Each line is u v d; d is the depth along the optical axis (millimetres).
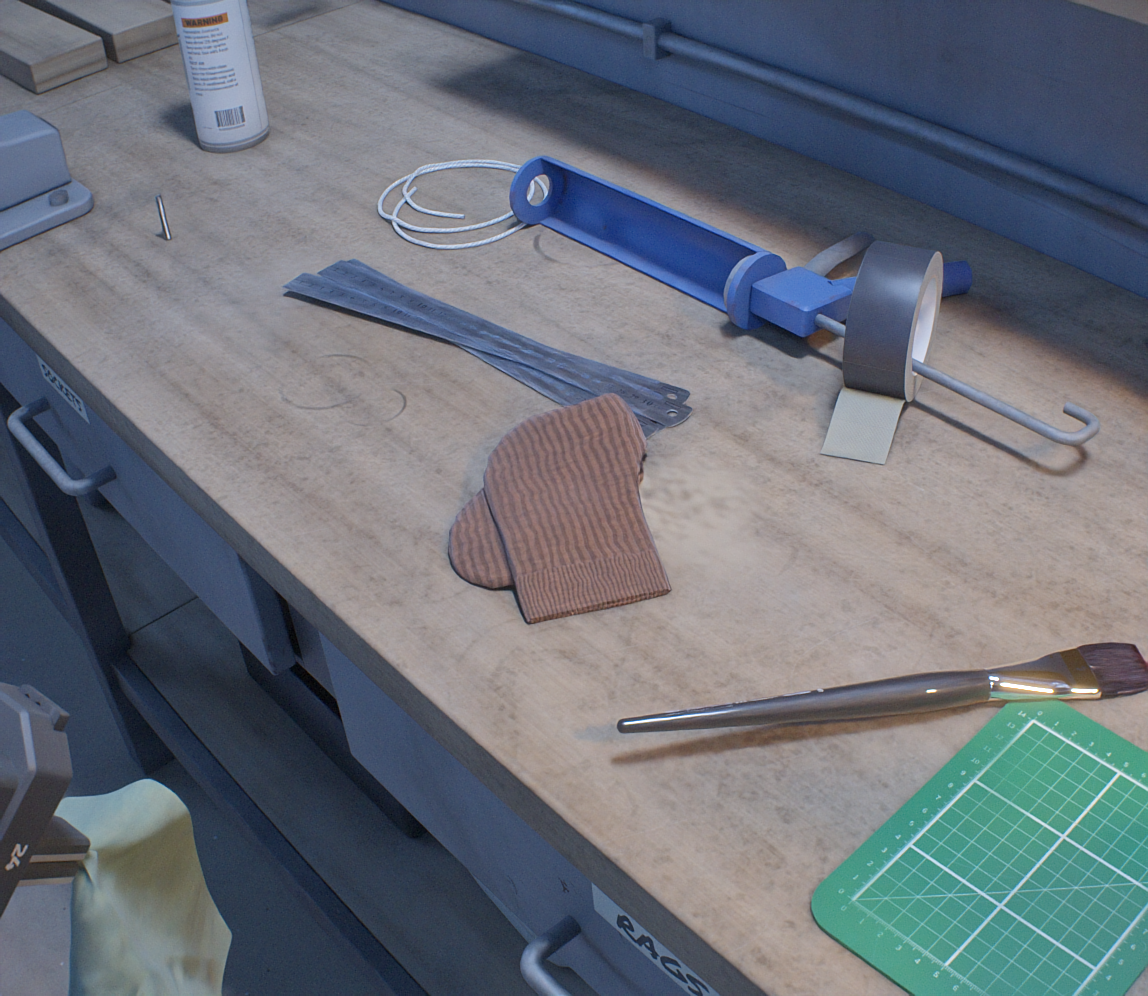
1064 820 601
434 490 811
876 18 1019
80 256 1073
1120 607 709
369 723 824
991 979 540
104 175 1195
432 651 707
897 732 651
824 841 604
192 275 1033
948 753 639
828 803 620
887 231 1035
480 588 743
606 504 764
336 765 1554
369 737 838
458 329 938
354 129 1233
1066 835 594
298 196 1130
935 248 1013
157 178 1180
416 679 693
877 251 817
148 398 903
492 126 1220
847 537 763
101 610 1656
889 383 821
